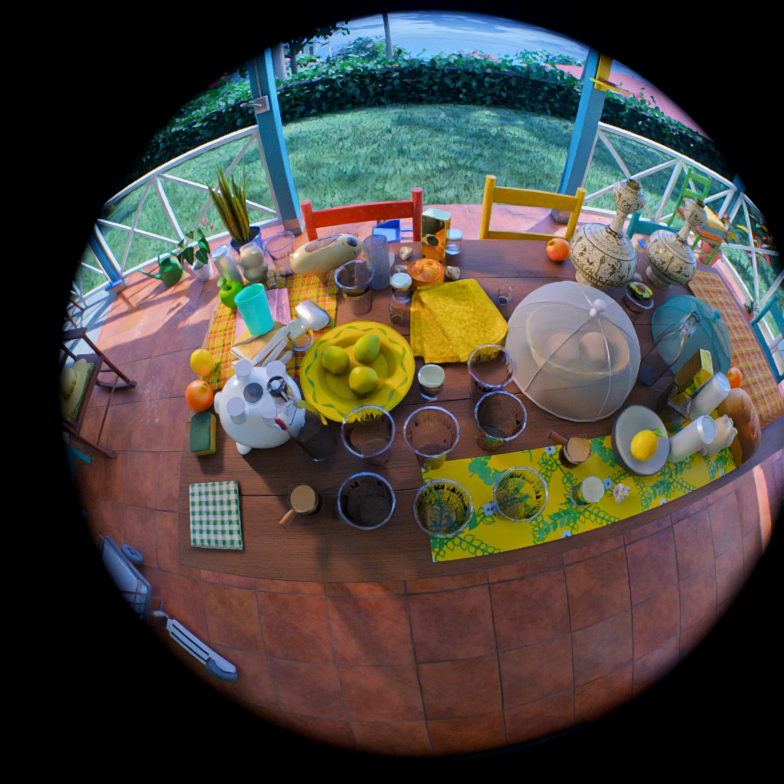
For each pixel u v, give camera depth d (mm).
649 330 860
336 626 1077
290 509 615
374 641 1055
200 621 983
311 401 706
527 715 848
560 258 932
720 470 644
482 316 808
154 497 1253
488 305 824
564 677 942
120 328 1799
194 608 1011
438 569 572
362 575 561
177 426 1455
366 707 880
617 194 640
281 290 878
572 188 2021
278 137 1455
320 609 1109
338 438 692
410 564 576
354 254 850
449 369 775
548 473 661
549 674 959
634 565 1185
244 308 645
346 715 845
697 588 1066
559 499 634
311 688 905
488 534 603
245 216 1752
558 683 928
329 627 1073
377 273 911
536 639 1055
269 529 591
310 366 747
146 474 1306
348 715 848
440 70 3620
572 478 655
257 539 578
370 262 805
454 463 670
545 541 593
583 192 964
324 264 822
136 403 1503
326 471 657
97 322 1854
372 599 1148
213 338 810
